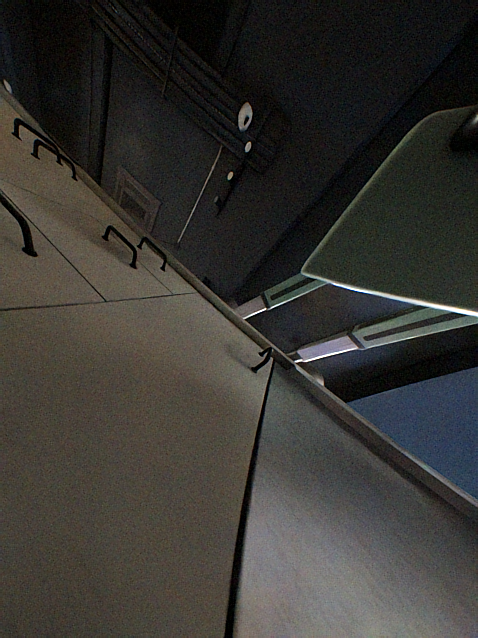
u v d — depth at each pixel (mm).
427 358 1985
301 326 2403
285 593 176
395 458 490
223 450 237
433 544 338
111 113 2623
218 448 235
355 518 284
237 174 2011
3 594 108
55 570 119
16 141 623
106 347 250
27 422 154
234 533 181
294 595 179
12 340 192
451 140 423
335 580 209
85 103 2796
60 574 119
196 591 144
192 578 147
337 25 1571
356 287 538
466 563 348
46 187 521
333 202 1951
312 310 2289
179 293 536
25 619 108
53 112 3543
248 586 163
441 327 628
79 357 218
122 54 2361
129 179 2729
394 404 1978
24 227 279
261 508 213
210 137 2082
